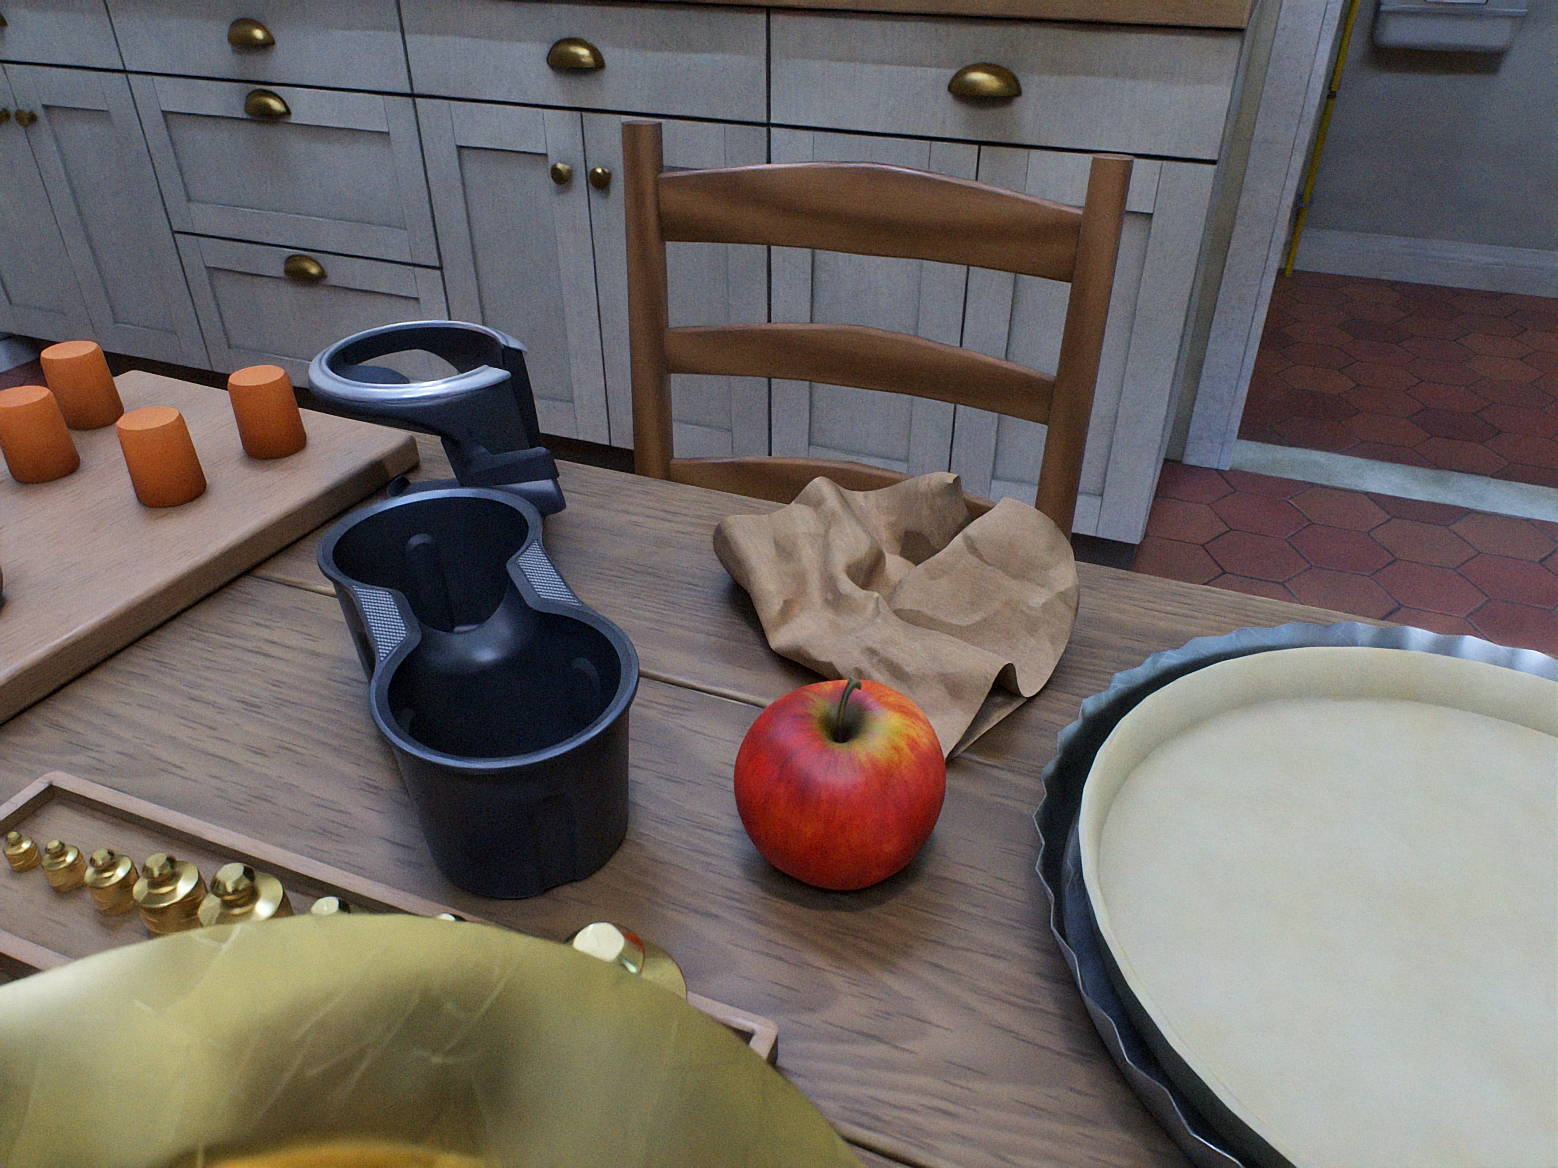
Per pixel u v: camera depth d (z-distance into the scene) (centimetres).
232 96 205.1
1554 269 311.9
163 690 46.2
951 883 37.6
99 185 229.7
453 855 36.1
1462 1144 29.2
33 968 33.3
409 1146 15.6
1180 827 38.6
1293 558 199.5
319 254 216.4
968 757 43.0
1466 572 195.7
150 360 260.1
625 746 37.1
